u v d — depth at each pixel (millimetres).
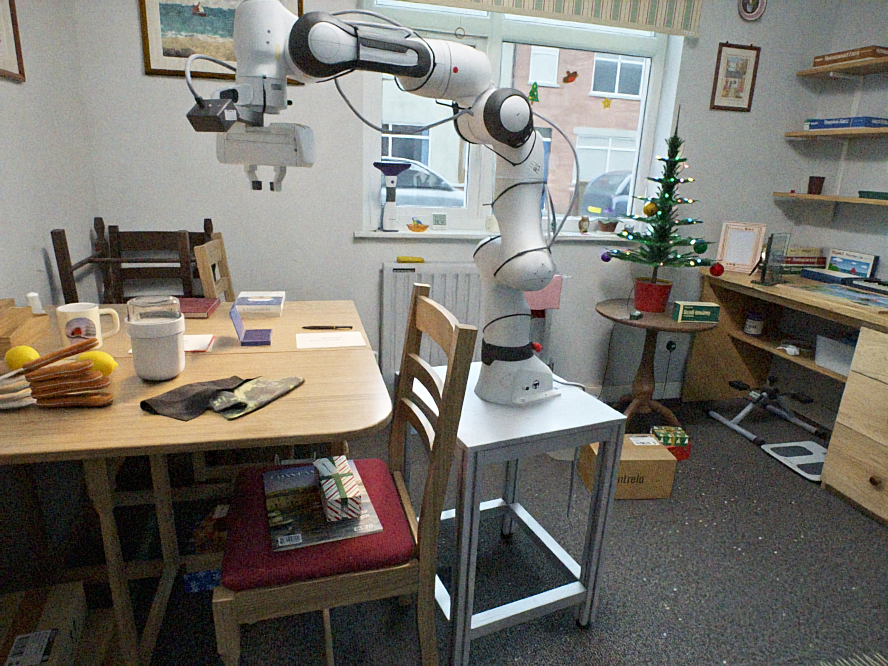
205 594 1529
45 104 1689
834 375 2335
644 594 1603
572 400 1375
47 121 1701
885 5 2401
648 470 2043
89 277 2018
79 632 1183
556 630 1463
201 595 1524
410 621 1473
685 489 2158
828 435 2672
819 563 1758
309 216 2319
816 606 1575
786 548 1827
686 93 2561
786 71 2651
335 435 912
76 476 1845
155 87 2047
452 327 1035
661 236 2375
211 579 1536
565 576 1513
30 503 1294
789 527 1940
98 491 928
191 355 1229
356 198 2344
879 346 1937
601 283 2747
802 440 2609
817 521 1981
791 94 2694
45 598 1176
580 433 1248
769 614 1541
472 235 2481
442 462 1012
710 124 2637
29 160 1582
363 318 2506
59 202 1778
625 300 2623
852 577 1698
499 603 1548
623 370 2933
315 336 1389
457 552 1228
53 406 940
